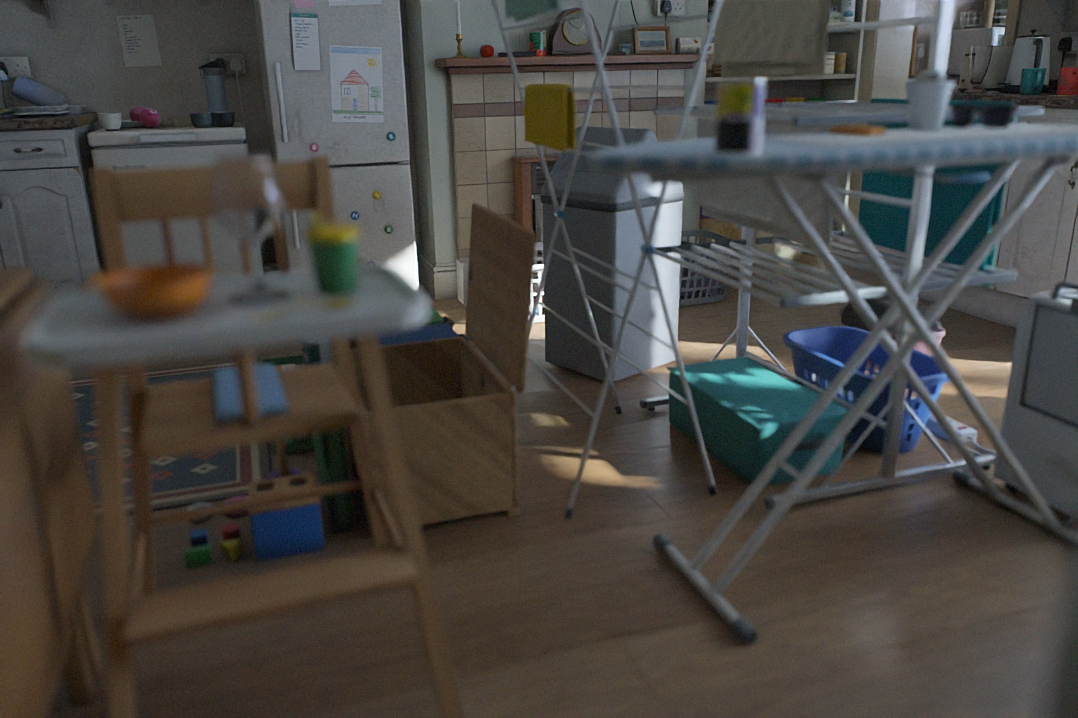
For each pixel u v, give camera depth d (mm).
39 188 3282
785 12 2001
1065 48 3537
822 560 1881
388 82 3538
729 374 2515
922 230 1981
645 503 2147
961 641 1607
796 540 1964
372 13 3441
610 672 1545
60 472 1312
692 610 1717
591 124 4120
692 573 1795
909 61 4754
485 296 2243
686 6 4131
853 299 1786
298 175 1471
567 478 2288
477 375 2287
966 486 2185
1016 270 3386
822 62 1937
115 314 1067
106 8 3671
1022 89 3291
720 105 1363
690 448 2453
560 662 1575
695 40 4033
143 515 1584
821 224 1970
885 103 2411
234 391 1389
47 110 3510
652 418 2671
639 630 1660
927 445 2437
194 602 1204
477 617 1711
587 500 2168
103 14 3674
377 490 1746
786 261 2353
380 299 1109
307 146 3510
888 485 2210
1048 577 1800
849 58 4637
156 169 1392
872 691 1484
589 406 2778
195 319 1036
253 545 1994
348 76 3481
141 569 1497
